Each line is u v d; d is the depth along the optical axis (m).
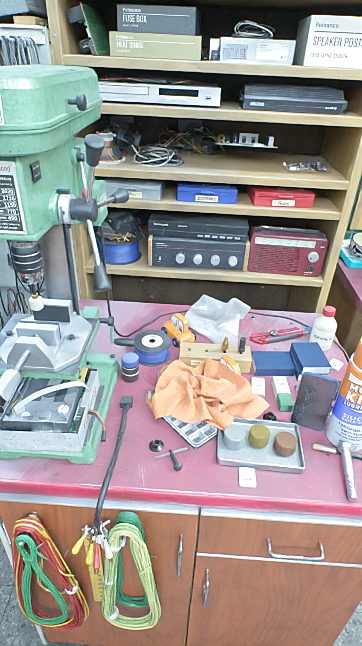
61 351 0.694
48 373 0.665
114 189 1.151
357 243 1.473
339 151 1.178
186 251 1.237
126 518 0.738
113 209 1.392
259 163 1.226
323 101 1.005
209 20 1.183
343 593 0.893
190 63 0.954
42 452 0.768
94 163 0.560
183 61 0.952
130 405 0.901
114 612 0.918
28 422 0.730
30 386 0.800
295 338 1.161
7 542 0.872
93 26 0.993
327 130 1.306
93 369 0.865
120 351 1.077
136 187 1.134
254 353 1.055
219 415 0.845
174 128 1.298
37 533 0.743
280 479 0.771
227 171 1.125
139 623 0.939
